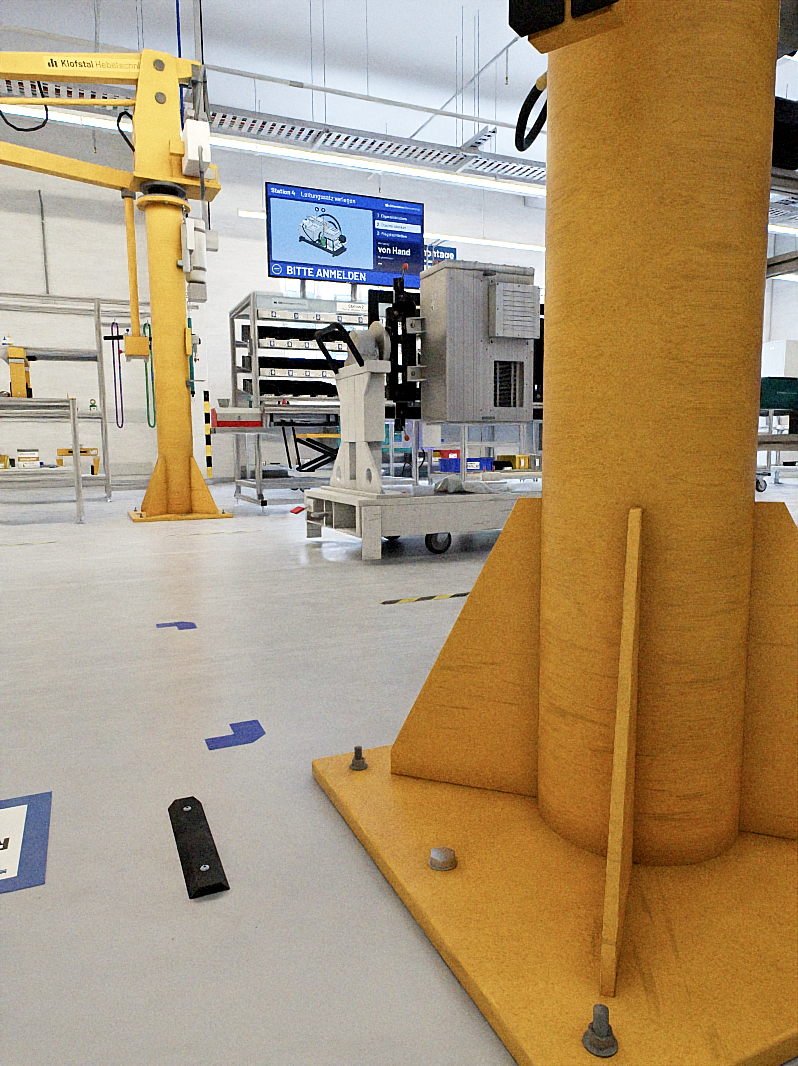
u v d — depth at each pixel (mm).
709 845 806
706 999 607
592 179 747
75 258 8977
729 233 722
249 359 5441
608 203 737
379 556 3002
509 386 3371
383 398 3208
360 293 10608
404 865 804
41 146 8703
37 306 6699
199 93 4532
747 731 851
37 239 8791
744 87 709
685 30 693
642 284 730
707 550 758
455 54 7523
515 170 7422
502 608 941
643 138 714
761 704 842
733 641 791
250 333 5375
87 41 5467
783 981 626
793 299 13360
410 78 8007
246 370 5846
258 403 5158
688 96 700
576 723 824
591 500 782
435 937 703
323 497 3389
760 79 721
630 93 714
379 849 838
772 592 824
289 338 5225
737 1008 597
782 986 620
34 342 8896
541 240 11616
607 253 743
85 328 9106
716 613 772
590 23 621
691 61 696
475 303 3218
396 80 8048
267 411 4881
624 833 657
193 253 5070
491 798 955
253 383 5131
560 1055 553
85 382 9173
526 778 956
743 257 734
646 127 712
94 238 9038
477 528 3198
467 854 825
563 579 824
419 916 736
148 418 6877
